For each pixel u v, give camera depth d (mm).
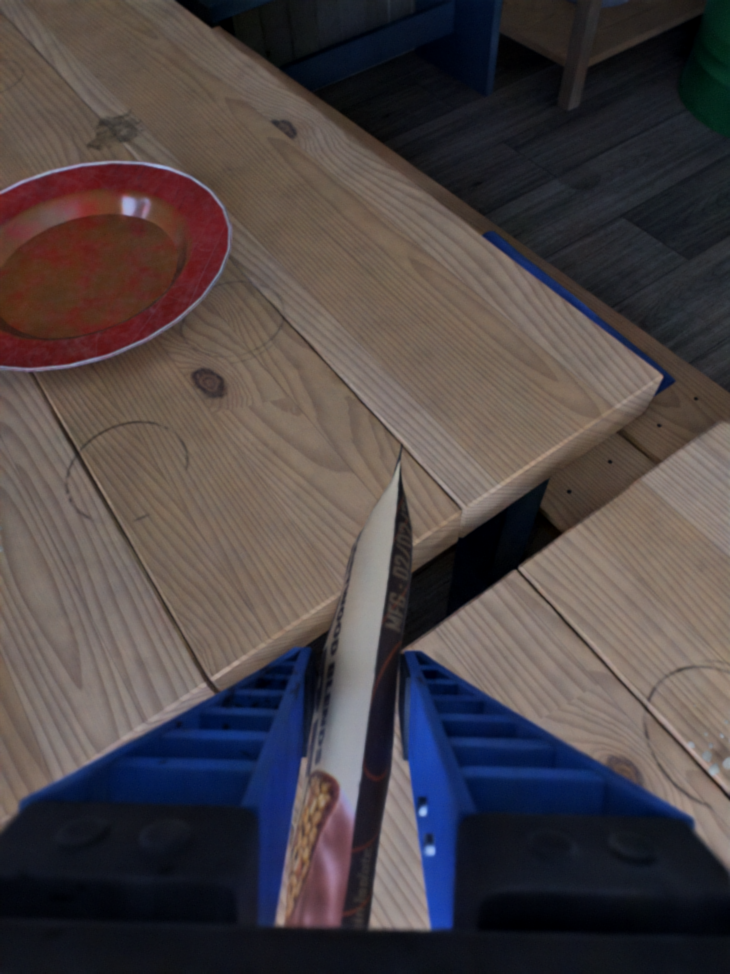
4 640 316
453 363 394
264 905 74
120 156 529
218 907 56
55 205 477
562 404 374
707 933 57
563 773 80
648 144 1741
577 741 279
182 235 453
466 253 446
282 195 491
